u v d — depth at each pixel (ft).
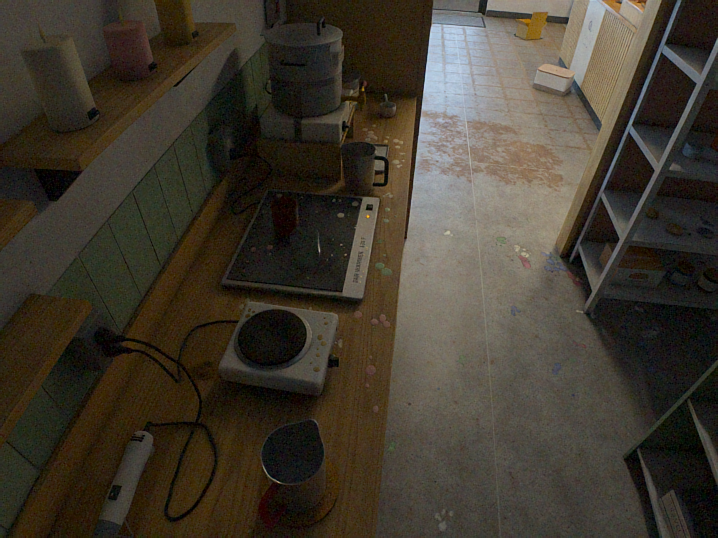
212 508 2.691
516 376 6.874
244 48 5.057
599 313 7.804
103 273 2.999
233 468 2.877
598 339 7.390
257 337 3.345
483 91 14.753
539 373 6.913
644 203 6.134
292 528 2.621
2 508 2.219
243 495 2.754
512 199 10.256
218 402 3.220
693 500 4.766
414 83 6.980
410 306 7.886
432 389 6.707
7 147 2.023
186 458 2.915
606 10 12.652
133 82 2.566
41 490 2.456
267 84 5.917
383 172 5.442
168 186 3.751
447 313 7.779
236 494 2.757
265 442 2.489
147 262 3.554
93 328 2.709
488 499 5.555
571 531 5.255
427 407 6.493
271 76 4.827
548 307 7.898
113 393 3.150
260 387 3.317
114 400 3.168
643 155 7.148
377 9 6.288
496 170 11.147
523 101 14.259
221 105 4.617
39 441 2.496
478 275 8.457
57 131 2.128
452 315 7.748
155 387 3.295
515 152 11.826
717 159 6.003
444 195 10.320
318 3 6.331
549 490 5.624
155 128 3.456
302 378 3.144
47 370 2.059
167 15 2.900
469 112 13.537
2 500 2.219
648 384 6.754
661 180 5.849
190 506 2.694
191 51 2.952
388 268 4.242
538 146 12.101
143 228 3.442
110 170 2.965
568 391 6.680
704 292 7.470
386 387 3.332
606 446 6.042
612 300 8.031
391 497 5.576
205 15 4.007
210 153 4.500
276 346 3.289
